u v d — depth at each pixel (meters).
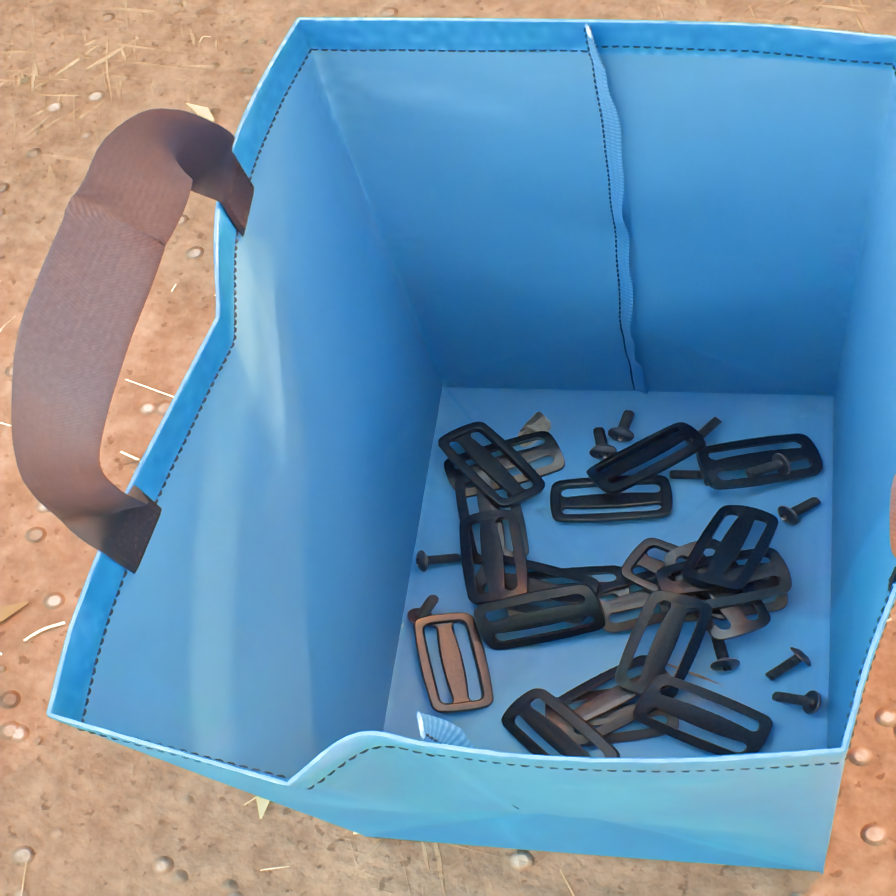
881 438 0.504
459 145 0.544
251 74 0.924
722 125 0.506
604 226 0.590
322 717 0.588
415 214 0.599
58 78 0.955
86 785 0.688
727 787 0.375
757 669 0.658
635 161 0.538
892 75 0.455
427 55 0.495
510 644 0.680
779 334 0.656
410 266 0.643
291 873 0.648
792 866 0.602
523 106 0.514
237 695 0.494
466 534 0.706
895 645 0.655
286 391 0.515
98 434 0.335
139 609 0.415
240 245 0.468
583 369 0.720
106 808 0.680
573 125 0.521
